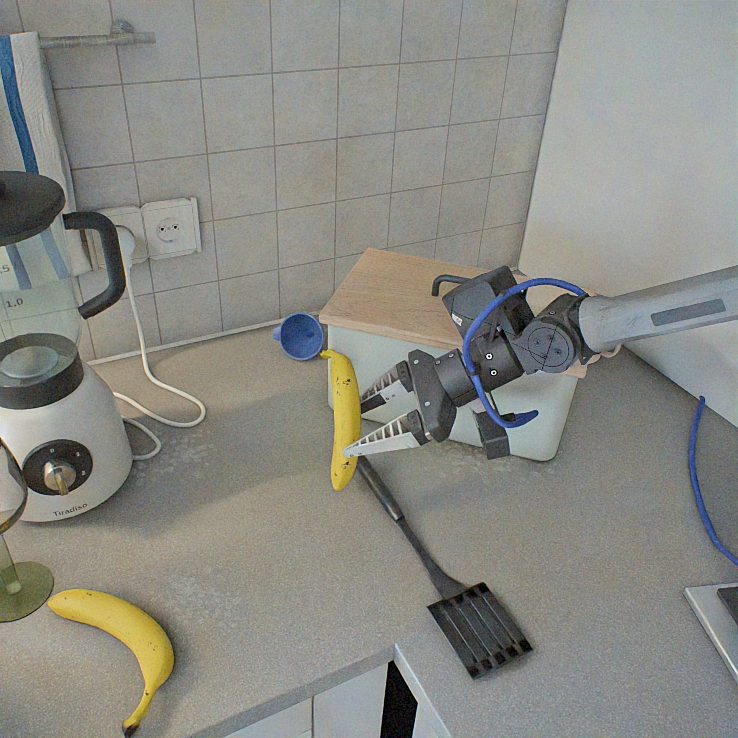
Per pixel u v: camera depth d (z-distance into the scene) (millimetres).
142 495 862
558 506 878
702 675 700
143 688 664
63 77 850
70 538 804
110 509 841
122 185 952
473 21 1059
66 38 793
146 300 1060
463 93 1119
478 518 856
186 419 980
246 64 940
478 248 1316
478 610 737
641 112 1045
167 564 780
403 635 722
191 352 1112
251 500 863
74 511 812
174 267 1052
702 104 953
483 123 1168
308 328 1130
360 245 1187
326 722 823
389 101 1067
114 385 1035
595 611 755
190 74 915
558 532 843
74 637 704
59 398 765
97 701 652
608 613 754
